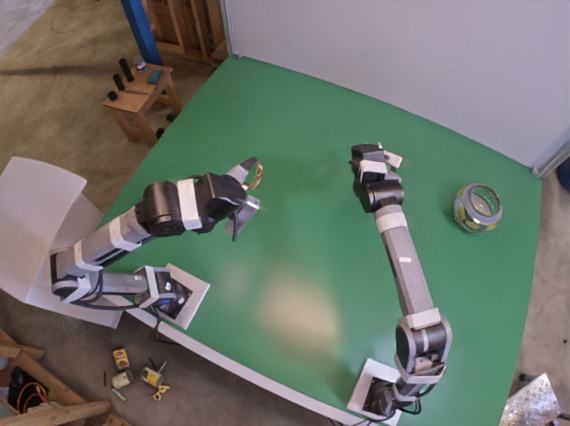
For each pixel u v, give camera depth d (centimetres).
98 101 241.7
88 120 233.4
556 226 200.0
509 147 112.2
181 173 110.7
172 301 82.4
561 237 196.5
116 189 207.5
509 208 106.9
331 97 125.7
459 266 98.1
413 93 114.9
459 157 115.3
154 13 239.3
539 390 138.4
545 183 214.8
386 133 118.8
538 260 189.6
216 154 113.9
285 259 98.8
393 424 78.4
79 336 167.9
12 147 224.7
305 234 102.1
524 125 100.2
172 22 242.6
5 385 134.1
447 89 105.8
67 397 134.6
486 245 101.0
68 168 214.9
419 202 107.2
